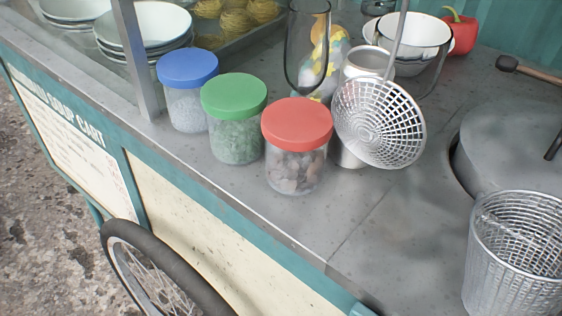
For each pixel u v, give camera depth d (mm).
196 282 709
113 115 679
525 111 601
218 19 917
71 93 777
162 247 751
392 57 359
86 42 796
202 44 791
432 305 445
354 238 506
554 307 345
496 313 412
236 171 585
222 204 596
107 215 1153
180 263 728
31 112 1112
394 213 535
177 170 639
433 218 530
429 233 513
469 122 598
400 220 527
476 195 560
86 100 727
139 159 727
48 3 795
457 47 792
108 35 706
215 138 597
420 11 2093
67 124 938
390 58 360
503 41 1905
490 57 824
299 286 591
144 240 768
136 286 1157
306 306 613
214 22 906
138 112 678
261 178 576
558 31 1752
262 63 794
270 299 695
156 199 808
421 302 447
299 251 508
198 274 724
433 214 534
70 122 913
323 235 508
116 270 1113
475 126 588
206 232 723
